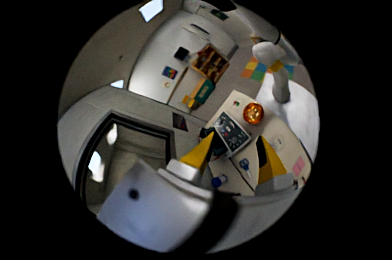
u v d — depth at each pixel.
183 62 1.589
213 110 1.723
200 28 0.722
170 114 0.852
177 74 1.808
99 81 0.408
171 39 1.000
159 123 0.618
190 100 2.464
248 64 0.902
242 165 0.300
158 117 0.675
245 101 0.398
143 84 1.740
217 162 0.463
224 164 0.408
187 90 2.208
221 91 1.630
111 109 0.357
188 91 2.237
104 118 0.272
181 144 0.573
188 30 0.816
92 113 0.198
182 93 2.244
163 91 2.064
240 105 0.430
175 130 0.671
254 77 0.812
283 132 0.134
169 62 1.513
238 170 0.303
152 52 1.166
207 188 0.348
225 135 0.433
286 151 0.092
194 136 0.769
